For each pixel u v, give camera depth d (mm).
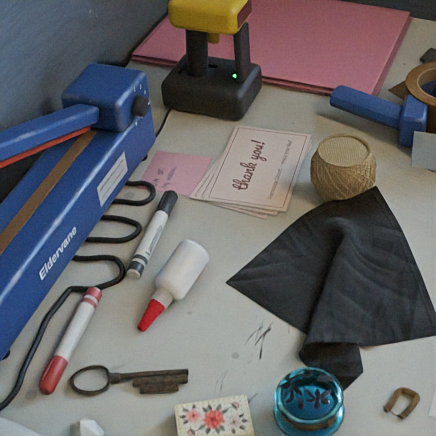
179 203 1006
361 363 810
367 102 1063
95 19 1189
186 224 978
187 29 1063
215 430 752
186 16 1042
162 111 1148
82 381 821
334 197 967
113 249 956
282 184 1013
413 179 1009
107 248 958
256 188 1011
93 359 841
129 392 808
